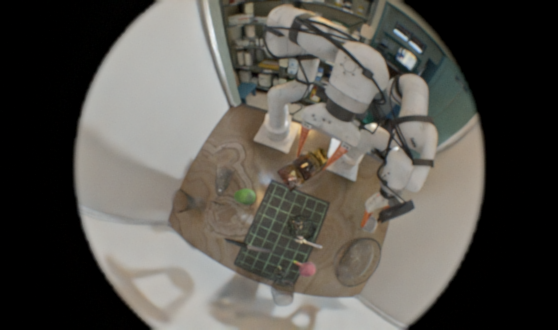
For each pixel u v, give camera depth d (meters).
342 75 0.133
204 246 0.470
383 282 0.297
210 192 0.560
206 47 0.321
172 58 0.221
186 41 0.218
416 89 0.133
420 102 0.136
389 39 1.239
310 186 0.586
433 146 0.124
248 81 1.813
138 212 0.285
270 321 0.186
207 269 0.355
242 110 0.724
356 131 0.205
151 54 0.130
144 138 0.274
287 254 0.480
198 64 0.350
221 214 0.529
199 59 0.337
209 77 0.454
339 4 0.352
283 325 0.173
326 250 0.487
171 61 0.226
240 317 0.171
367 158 0.646
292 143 0.656
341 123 0.207
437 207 0.216
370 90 0.126
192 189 0.559
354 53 0.100
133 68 0.099
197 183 0.570
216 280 0.316
